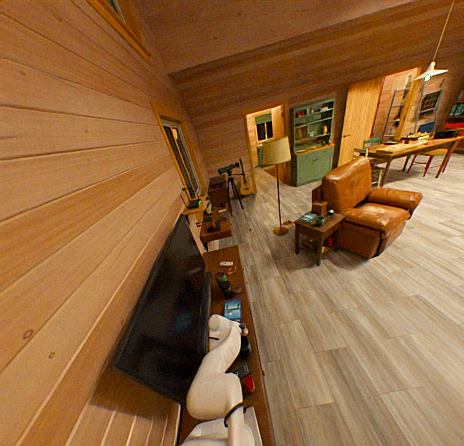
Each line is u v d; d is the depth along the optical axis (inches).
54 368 15.56
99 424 18.21
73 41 27.76
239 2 80.31
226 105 145.89
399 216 75.03
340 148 165.16
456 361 45.80
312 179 175.05
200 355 36.25
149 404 25.74
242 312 47.06
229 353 22.01
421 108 157.72
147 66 62.38
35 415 13.78
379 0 84.02
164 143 61.07
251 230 126.71
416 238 84.43
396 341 52.30
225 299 52.00
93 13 35.45
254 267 93.34
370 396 44.06
